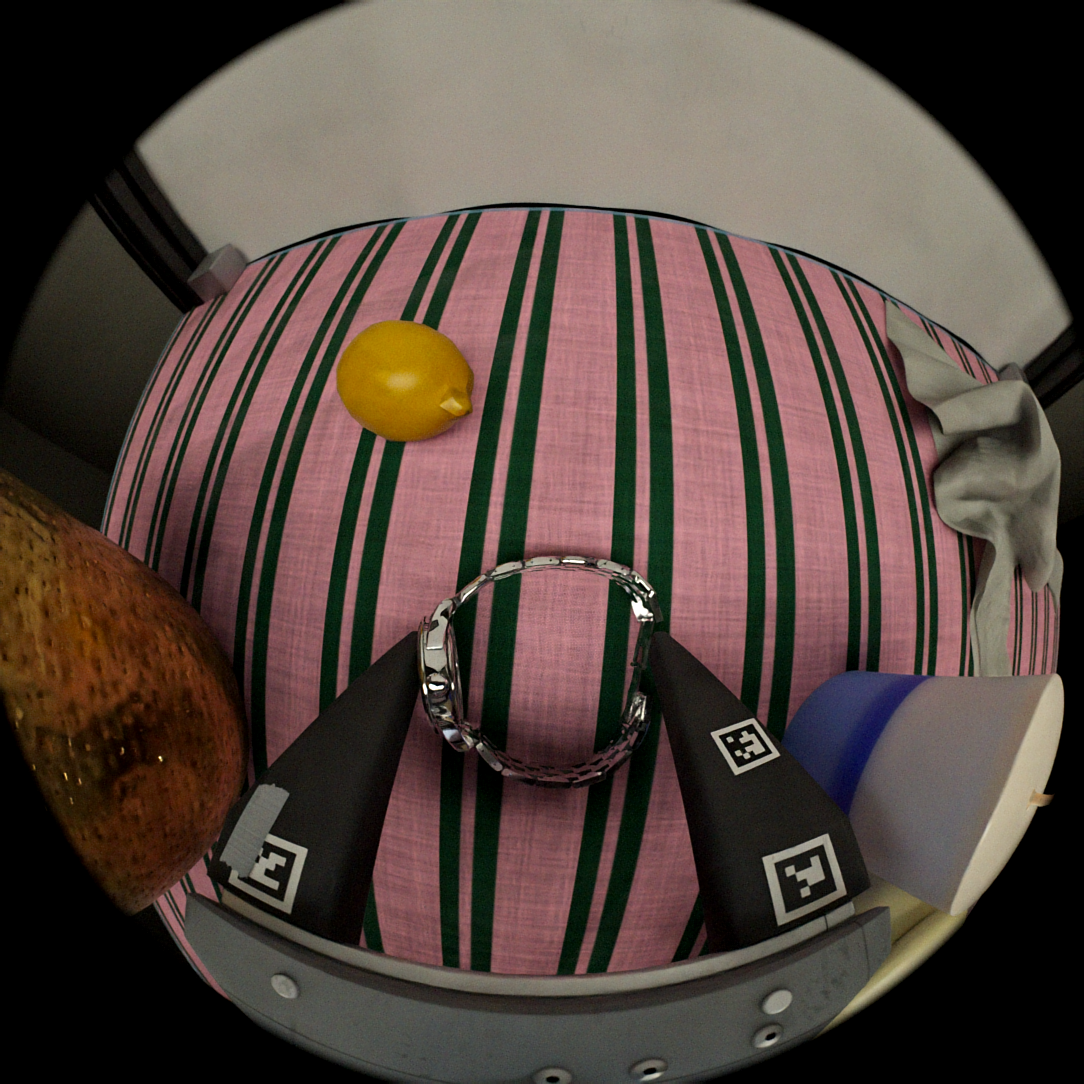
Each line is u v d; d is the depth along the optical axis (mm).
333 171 158
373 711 92
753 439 159
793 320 177
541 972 101
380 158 154
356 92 93
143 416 186
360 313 186
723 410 163
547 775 116
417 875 119
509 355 172
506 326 177
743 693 135
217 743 91
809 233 178
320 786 68
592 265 187
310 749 77
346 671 141
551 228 198
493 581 140
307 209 189
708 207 185
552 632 143
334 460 163
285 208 179
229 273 201
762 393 165
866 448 157
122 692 52
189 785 67
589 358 171
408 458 162
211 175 109
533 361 171
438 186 186
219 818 80
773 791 66
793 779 68
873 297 188
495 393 167
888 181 95
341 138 130
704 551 148
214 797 79
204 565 154
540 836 124
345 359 125
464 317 180
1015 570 133
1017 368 142
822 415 162
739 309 179
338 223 211
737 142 124
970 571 138
